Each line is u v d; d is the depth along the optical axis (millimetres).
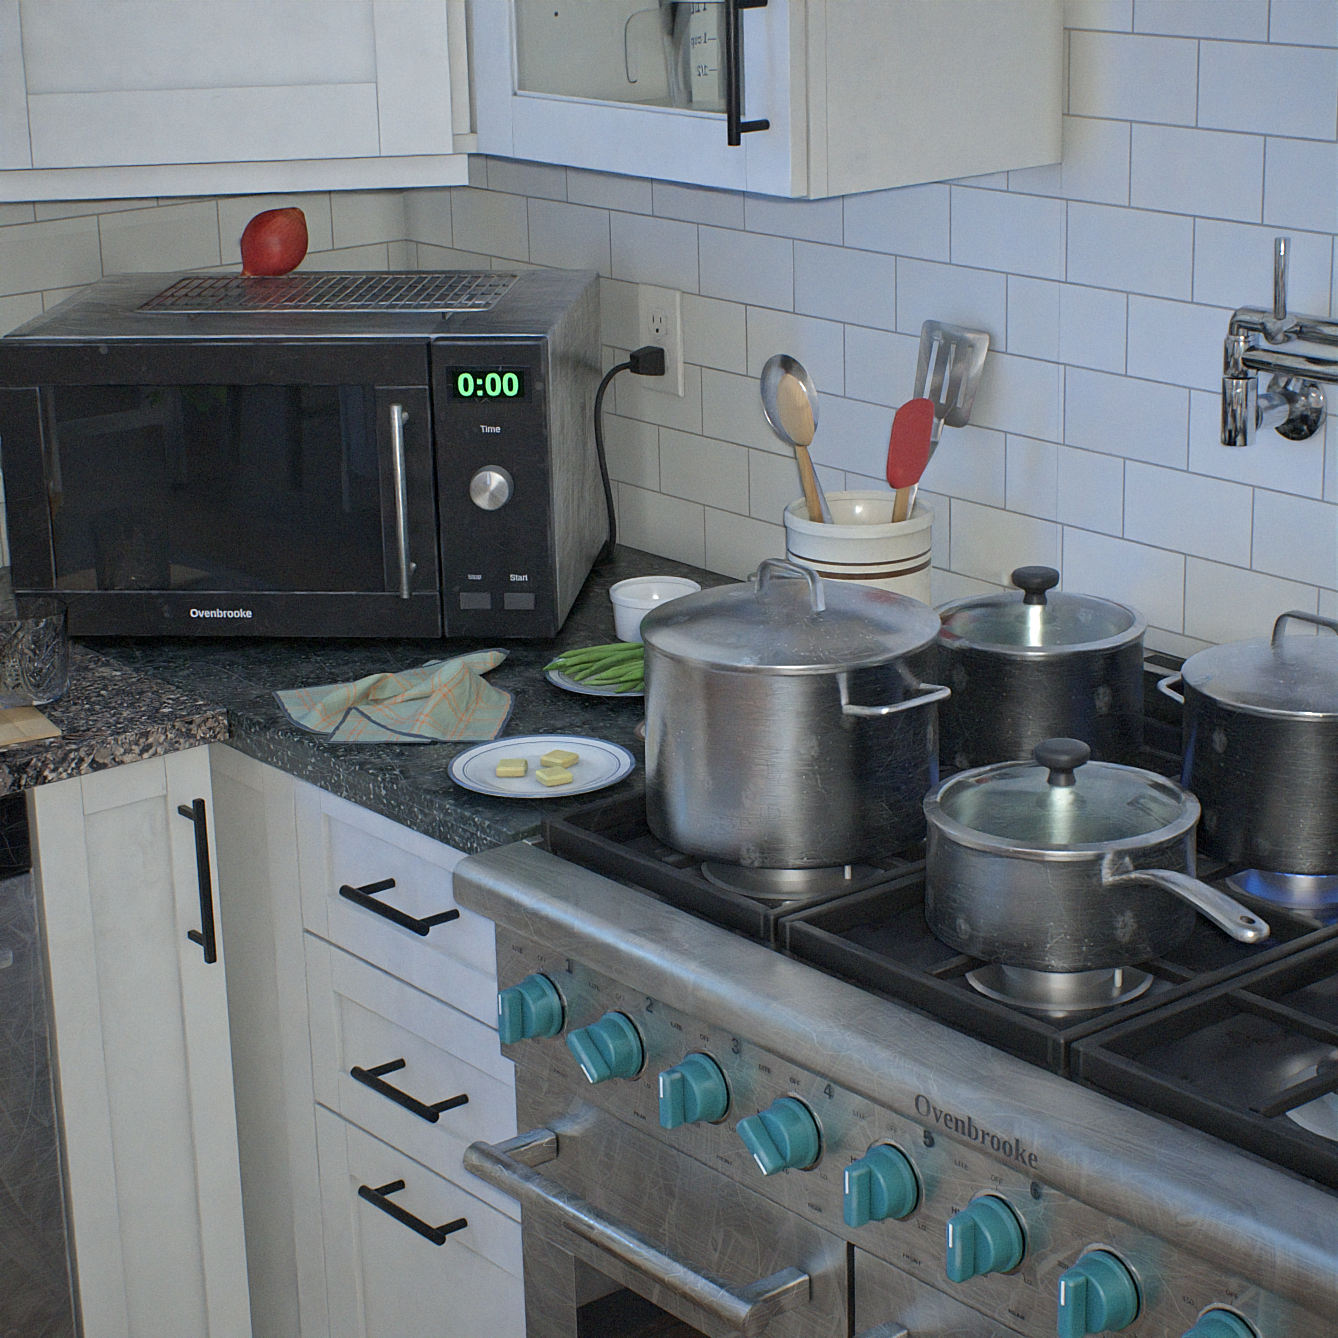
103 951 2815
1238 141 2524
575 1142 2448
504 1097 2634
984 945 2130
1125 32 2598
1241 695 2273
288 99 2821
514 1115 2627
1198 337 2603
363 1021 2806
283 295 3037
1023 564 2834
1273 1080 2030
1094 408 2719
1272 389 2538
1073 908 2098
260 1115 3013
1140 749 2702
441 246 3497
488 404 2874
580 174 3257
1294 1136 1860
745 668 2276
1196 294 2595
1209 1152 1879
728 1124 2251
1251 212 2528
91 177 2842
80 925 2784
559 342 2945
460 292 3111
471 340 2862
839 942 2181
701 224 3110
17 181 2837
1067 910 2099
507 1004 2385
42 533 2963
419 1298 2829
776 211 3012
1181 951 2251
